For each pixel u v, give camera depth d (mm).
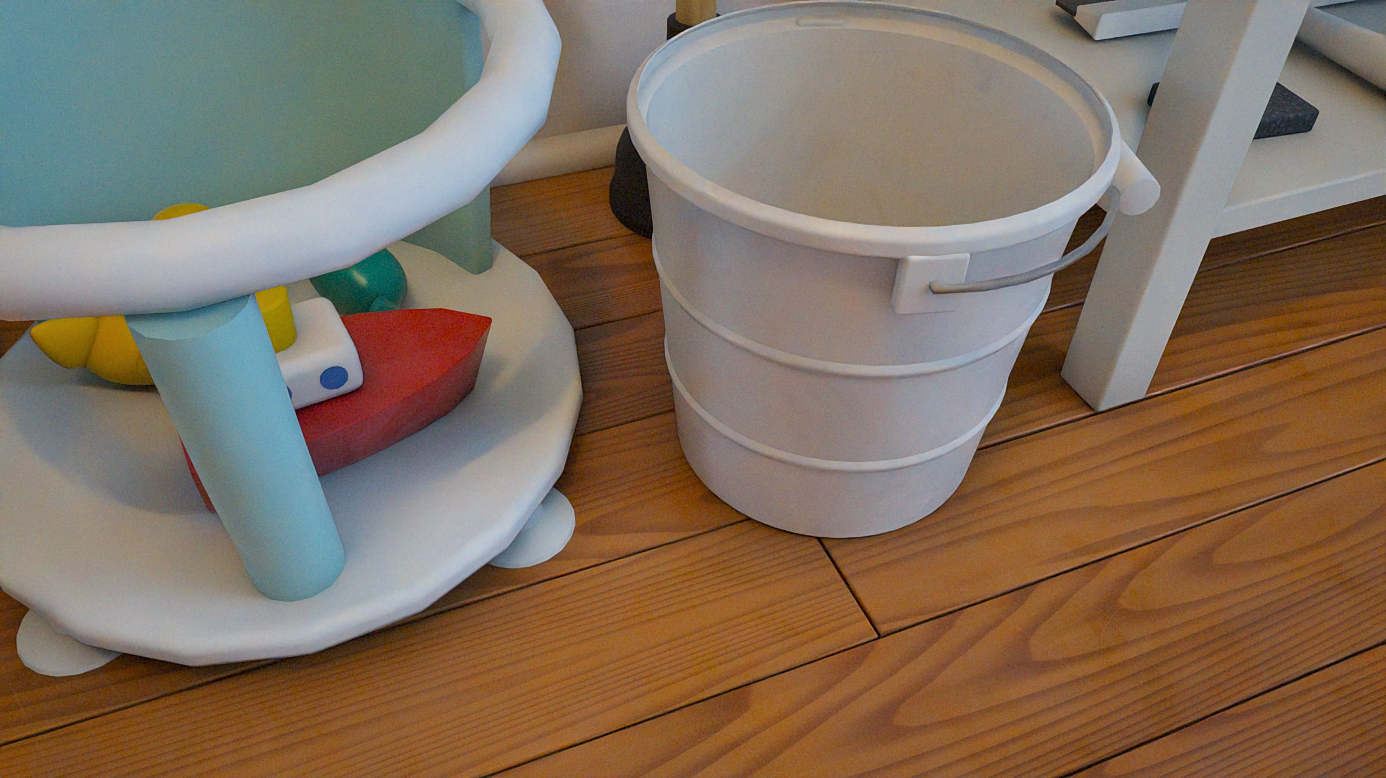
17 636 453
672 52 478
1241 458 554
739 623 471
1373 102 594
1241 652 466
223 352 328
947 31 504
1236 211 513
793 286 394
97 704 433
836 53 518
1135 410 579
